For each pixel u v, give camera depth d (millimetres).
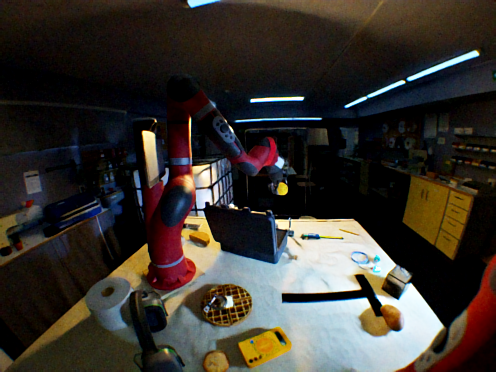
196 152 5100
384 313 377
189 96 528
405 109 2418
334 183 5279
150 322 406
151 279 601
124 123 2317
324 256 746
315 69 2005
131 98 2363
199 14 946
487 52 543
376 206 3227
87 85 1571
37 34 564
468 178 1274
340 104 4055
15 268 619
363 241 815
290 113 4522
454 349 68
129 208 2537
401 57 1276
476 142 1214
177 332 418
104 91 1843
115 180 2159
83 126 1636
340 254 743
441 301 916
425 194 1782
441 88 1413
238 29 1180
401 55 1238
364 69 1792
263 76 2342
